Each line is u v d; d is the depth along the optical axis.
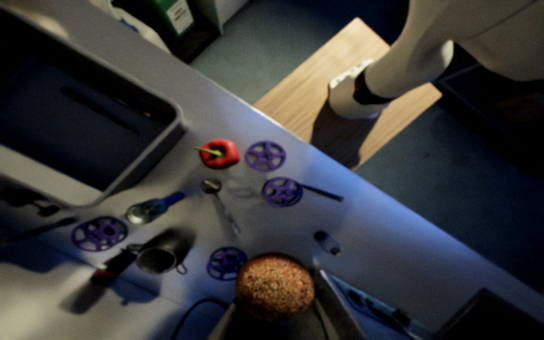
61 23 0.372
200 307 0.465
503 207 1.618
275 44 1.273
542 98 1.090
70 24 0.374
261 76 1.284
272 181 0.421
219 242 0.453
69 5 0.371
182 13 1.026
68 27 0.374
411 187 1.499
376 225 0.496
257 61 1.271
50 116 0.383
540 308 0.591
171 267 0.382
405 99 0.557
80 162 0.398
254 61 1.269
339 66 0.525
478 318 0.819
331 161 0.464
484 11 0.197
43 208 0.372
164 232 0.436
